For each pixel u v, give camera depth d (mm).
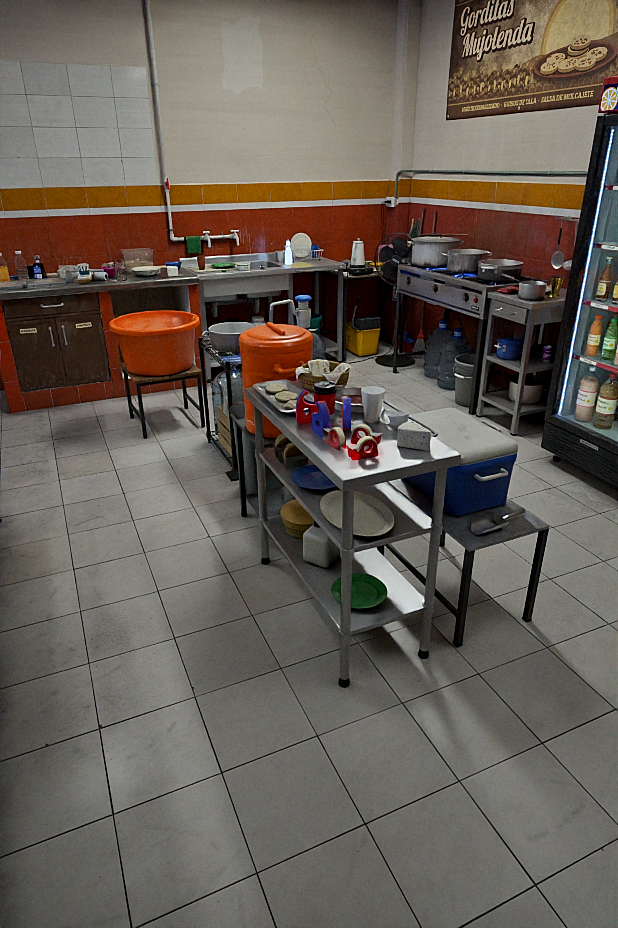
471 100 4746
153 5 4478
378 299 6222
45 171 4614
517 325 4745
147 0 4409
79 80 4473
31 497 3454
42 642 2403
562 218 4006
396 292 5442
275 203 5409
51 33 4304
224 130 5010
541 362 4105
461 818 1744
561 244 4209
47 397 4692
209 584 2725
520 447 4002
